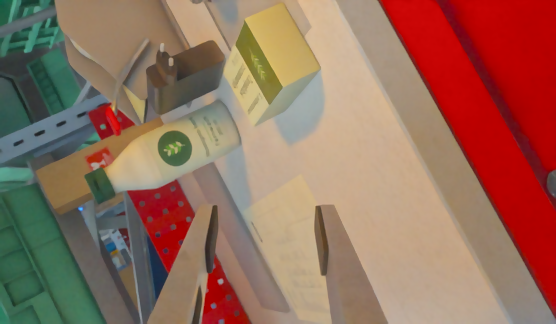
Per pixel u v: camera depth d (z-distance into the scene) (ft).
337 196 1.401
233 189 2.331
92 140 9.703
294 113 1.410
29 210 3.381
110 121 1.861
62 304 3.288
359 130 1.150
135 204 3.402
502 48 1.194
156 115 2.260
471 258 0.994
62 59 9.363
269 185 1.864
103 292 3.425
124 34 1.973
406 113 1.009
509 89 1.180
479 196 1.005
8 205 3.315
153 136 1.837
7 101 9.387
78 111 3.481
